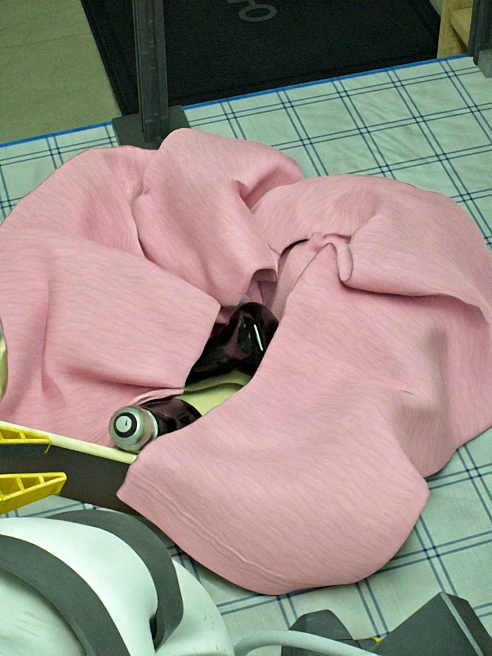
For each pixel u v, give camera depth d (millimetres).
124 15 2518
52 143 1177
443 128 1191
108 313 954
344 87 1227
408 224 952
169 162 1021
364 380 918
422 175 1151
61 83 2393
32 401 962
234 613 878
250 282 1008
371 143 1177
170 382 950
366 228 933
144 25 1076
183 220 1002
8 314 940
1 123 2322
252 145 1031
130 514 927
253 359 955
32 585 406
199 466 860
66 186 1020
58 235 968
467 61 1253
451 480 947
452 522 924
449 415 957
